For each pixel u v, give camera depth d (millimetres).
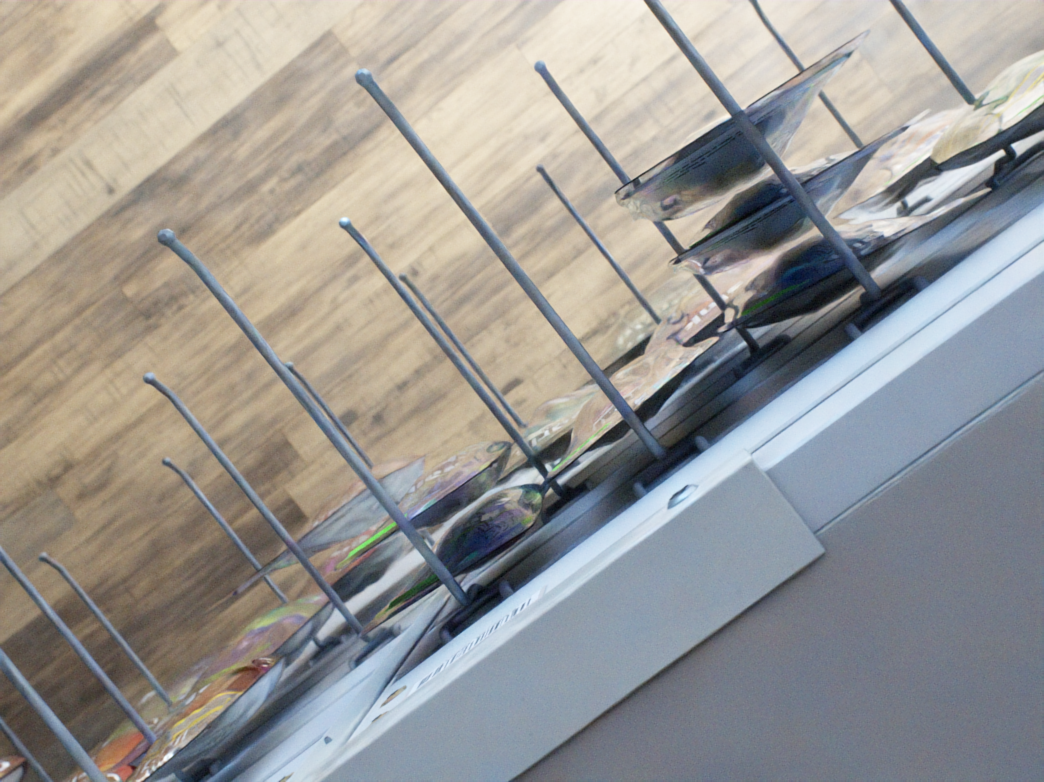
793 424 329
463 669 307
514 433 573
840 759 300
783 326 666
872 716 299
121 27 1570
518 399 1551
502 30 1527
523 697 305
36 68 1583
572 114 558
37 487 1614
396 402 1565
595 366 415
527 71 1527
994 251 368
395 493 680
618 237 1528
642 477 429
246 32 1556
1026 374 292
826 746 301
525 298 1543
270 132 1560
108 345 1595
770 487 297
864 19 1487
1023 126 468
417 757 308
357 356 1566
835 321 500
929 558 296
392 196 1551
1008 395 293
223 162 1568
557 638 303
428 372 1559
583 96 1522
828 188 453
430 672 379
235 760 584
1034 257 309
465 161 1540
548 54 1523
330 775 311
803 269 457
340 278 1563
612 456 666
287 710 636
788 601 299
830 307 574
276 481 1585
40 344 1603
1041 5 1469
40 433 1610
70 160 1586
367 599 1168
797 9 1494
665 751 304
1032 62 480
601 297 1534
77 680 1624
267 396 1580
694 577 300
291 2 1549
